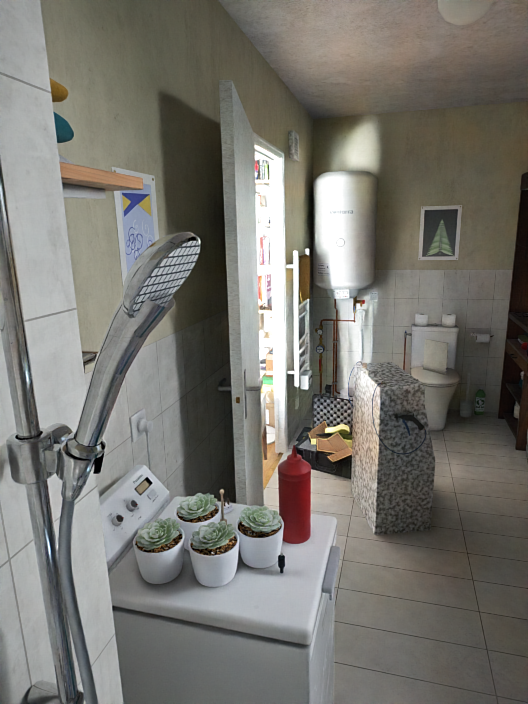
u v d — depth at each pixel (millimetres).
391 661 1832
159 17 1517
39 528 486
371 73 2929
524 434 3497
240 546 1079
